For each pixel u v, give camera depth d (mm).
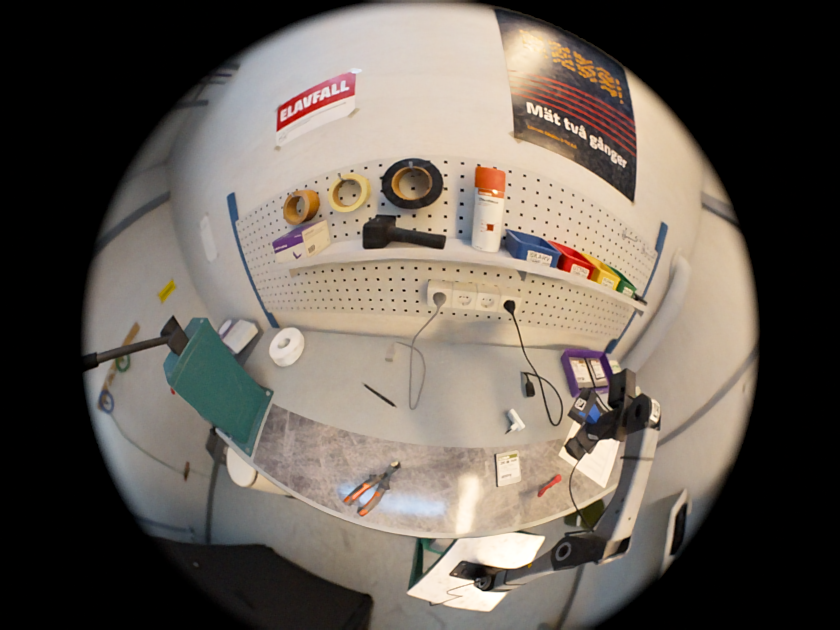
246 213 375
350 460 408
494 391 551
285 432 438
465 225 408
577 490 258
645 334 436
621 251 289
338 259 372
